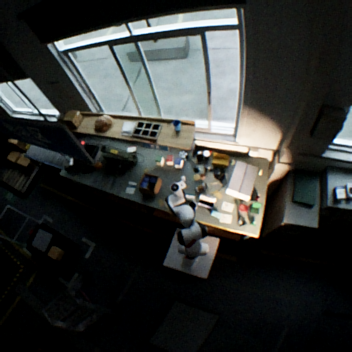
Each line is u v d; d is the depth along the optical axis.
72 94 2.331
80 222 2.890
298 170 0.922
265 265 1.023
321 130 0.540
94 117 2.275
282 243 1.001
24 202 3.822
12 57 2.291
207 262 1.194
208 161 1.616
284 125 0.876
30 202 3.735
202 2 0.763
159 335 1.269
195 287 1.438
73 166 2.437
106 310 1.644
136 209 2.339
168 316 1.383
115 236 2.441
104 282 2.092
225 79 2.789
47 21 1.540
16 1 1.516
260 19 0.592
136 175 2.041
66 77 2.112
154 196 1.774
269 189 1.287
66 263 2.375
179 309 1.370
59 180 3.685
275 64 0.687
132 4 1.039
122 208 2.651
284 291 0.633
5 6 1.628
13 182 4.178
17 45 2.066
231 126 1.466
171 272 1.725
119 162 2.201
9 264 3.032
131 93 1.864
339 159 0.452
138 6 1.028
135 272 1.973
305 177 0.814
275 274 0.857
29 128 0.711
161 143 1.569
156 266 1.878
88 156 0.622
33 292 2.472
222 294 1.181
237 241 1.389
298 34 0.442
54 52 1.900
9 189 4.319
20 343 1.923
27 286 2.588
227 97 2.598
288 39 0.518
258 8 0.558
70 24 1.449
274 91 0.802
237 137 1.323
